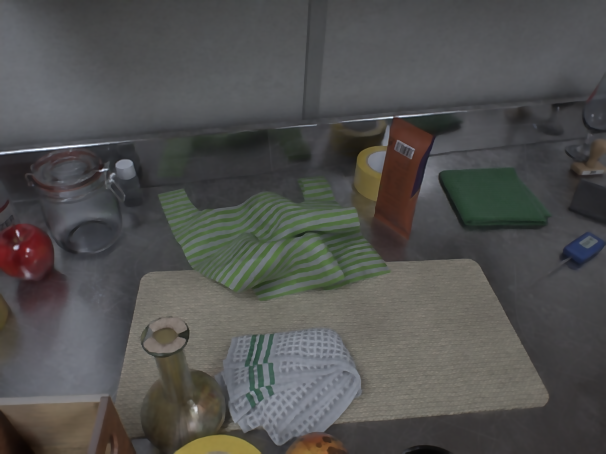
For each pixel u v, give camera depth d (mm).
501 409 539
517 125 972
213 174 854
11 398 377
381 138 901
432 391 550
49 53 678
